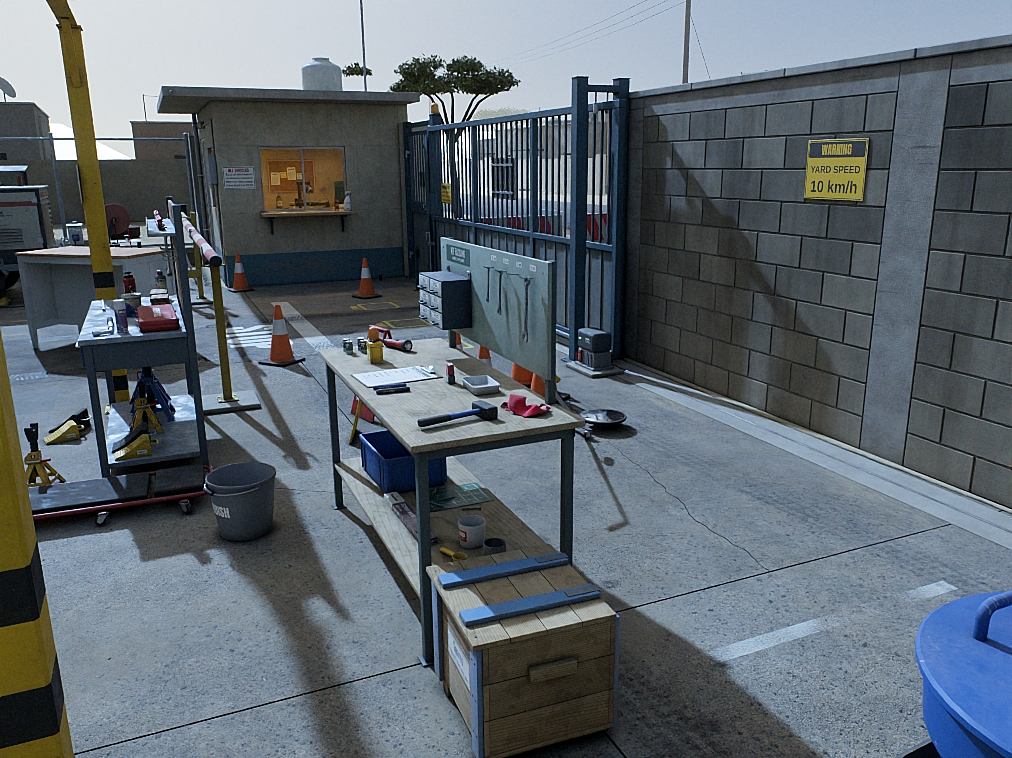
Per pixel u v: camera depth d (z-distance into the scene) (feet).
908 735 7.791
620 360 22.630
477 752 7.316
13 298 34.533
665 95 19.884
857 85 14.589
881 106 14.167
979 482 13.240
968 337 13.136
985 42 12.256
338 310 30.917
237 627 9.728
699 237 19.279
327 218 37.945
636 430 16.736
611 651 7.533
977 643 2.388
